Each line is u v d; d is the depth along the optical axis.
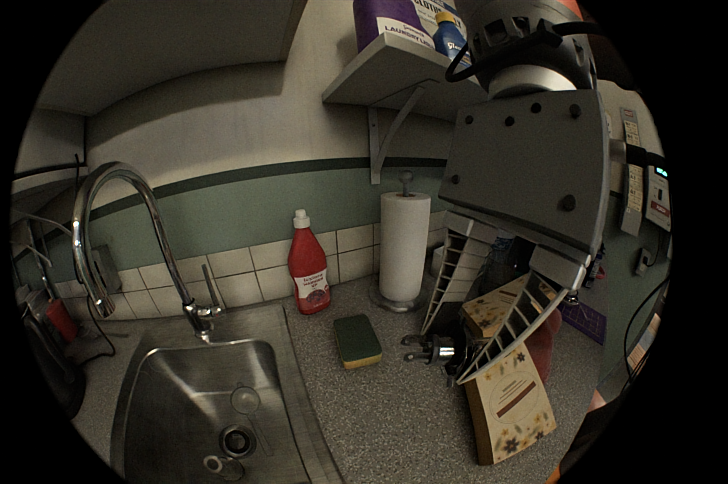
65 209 0.147
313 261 0.364
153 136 0.245
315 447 0.142
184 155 0.288
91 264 0.080
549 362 0.154
